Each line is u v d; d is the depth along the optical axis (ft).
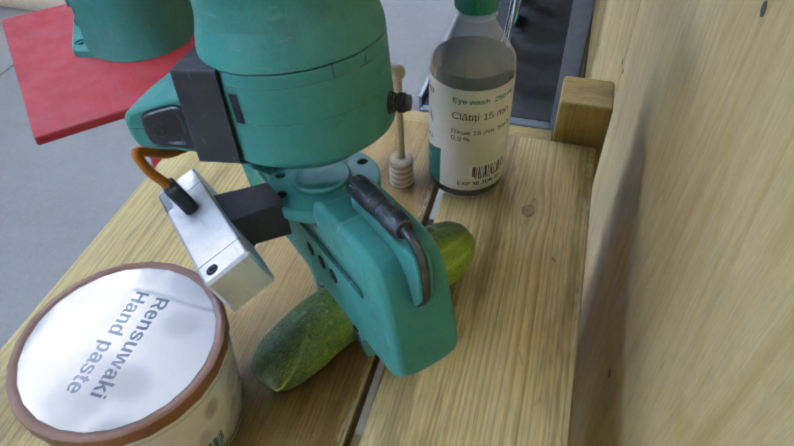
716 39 1.105
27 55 2.758
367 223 0.939
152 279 1.112
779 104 0.740
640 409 1.162
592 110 1.689
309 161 0.910
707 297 0.881
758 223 0.737
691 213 1.055
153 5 2.619
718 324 0.813
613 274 1.811
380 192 0.909
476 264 1.467
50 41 2.841
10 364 0.992
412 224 0.859
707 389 0.809
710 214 0.942
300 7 0.787
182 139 0.980
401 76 1.425
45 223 5.143
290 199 1.058
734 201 0.840
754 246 0.736
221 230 0.968
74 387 0.962
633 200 1.696
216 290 0.916
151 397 0.946
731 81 0.961
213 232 0.973
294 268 1.472
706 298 0.885
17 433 1.196
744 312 0.729
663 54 1.648
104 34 2.635
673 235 1.156
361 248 0.897
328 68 0.835
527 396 1.223
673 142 1.310
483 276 1.440
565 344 1.305
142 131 0.994
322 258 1.095
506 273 1.445
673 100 1.395
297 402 1.227
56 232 5.066
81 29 2.650
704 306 0.887
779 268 0.653
